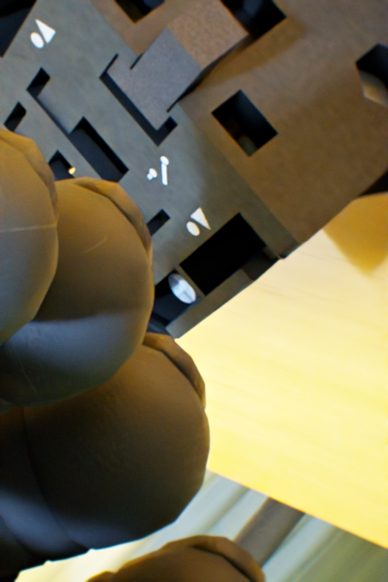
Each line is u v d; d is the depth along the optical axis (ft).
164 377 0.336
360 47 0.533
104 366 0.294
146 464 0.325
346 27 0.534
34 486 0.330
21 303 0.238
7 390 0.293
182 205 0.535
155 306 0.624
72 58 0.530
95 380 0.296
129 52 0.503
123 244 0.292
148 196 0.551
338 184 0.511
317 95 0.520
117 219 0.297
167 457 0.327
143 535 0.339
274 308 0.907
